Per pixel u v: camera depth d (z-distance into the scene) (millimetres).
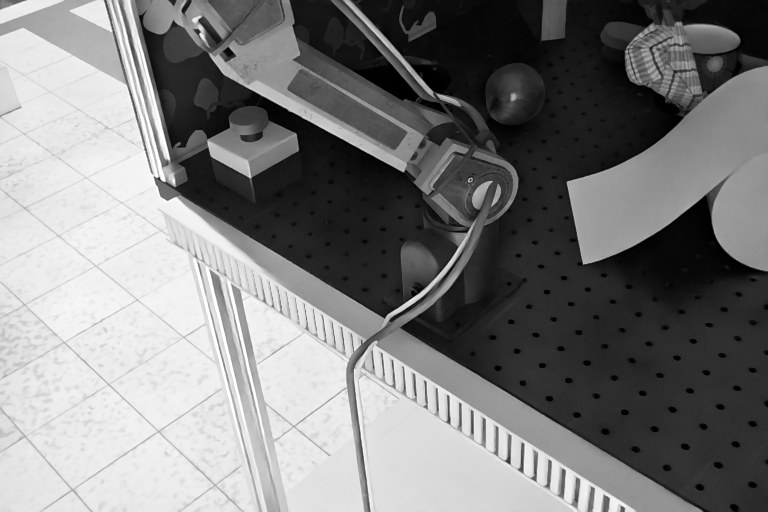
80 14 3604
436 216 757
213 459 1784
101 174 2648
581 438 678
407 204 926
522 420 695
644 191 853
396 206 924
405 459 1457
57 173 2669
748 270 808
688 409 688
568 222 882
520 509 1368
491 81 1002
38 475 1784
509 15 1266
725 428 671
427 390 748
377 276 839
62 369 2015
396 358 758
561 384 717
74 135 2842
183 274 2251
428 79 1001
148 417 1884
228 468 1764
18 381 1995
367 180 966
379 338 764
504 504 1377
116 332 2100
